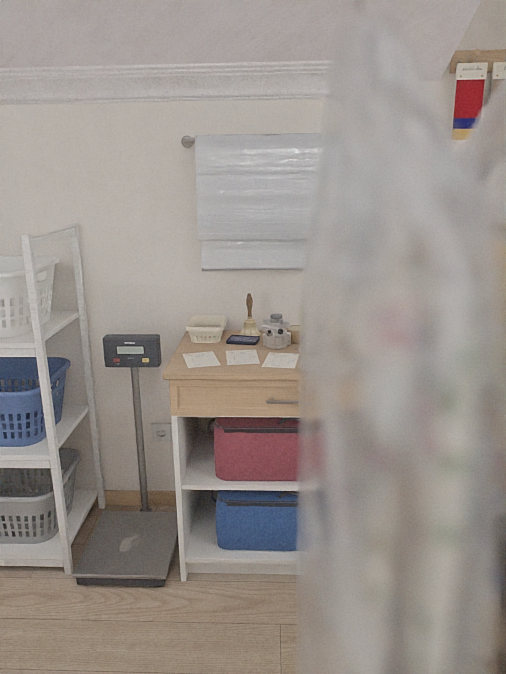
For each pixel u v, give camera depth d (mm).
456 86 1845
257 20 1595
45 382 1783
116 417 2305
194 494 2168
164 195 2036
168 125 1965
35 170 2029
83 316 2142
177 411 1745
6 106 1970
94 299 2162
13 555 1986
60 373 2012
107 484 2400
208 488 1865
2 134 1998
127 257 2108
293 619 1782
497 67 1822
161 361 2110
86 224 2079
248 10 1554
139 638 1717
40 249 2114
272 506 1899
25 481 2307
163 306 2158
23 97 1944
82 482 2402
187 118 1956
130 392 2270
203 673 1593
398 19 1588
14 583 1957
